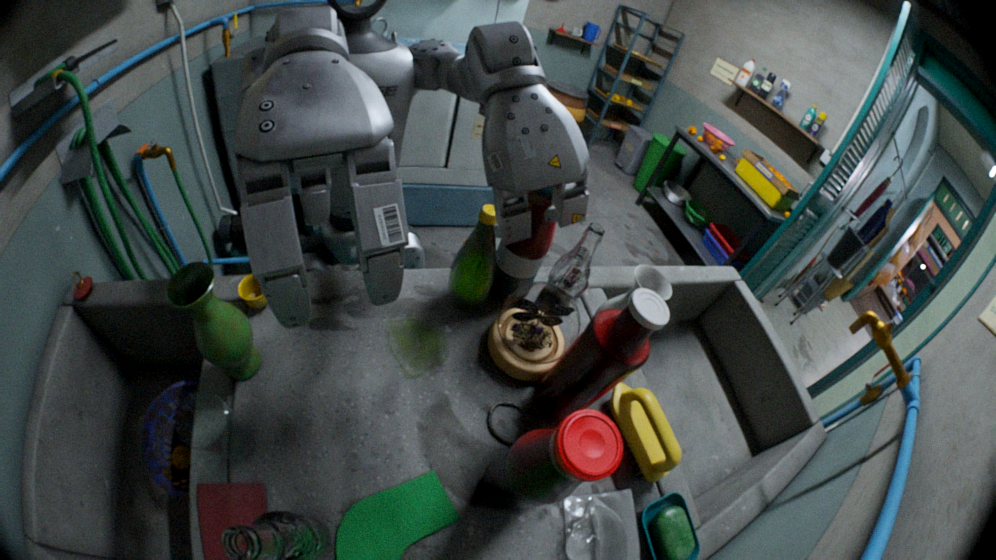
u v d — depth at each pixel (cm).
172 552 30.4
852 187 111.5
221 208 107.1
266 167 13.1
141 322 41.2
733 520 37.0
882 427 28.6
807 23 108.1
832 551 13.6
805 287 231.8
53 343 24.5
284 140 12.7
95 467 27.8
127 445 38.9
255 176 13.0
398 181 16.3
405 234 17.0
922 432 14.3
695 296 82.7
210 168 102.6
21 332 16.5
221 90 86.7
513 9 137.3
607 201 253.4
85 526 17.2
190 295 27.6
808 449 48.1
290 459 33.2
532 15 229.7
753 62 159.8
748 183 166.4
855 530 13.2
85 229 37.5
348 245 65.4
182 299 26.1
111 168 42.2
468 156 154.9
